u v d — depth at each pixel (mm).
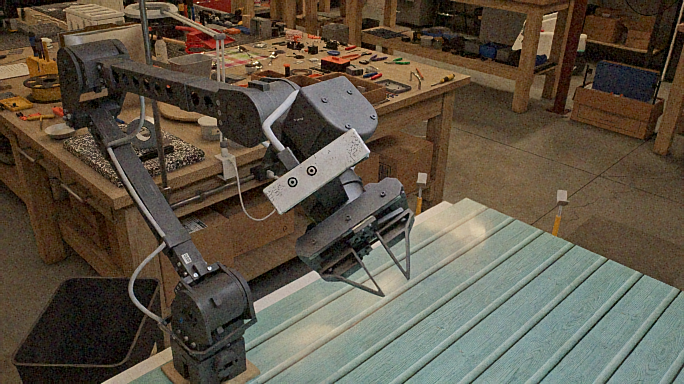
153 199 869
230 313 828
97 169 1791
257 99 577
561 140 4113
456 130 4231
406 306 1097
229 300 824
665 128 3857
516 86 4533
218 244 2147
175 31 3338
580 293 1145
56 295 1581
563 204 1905
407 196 2871
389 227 547
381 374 943
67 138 1954
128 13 1891
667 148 3890
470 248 1279
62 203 2712
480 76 5462
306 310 1080
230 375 909
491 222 1381
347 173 558
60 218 2592
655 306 1114
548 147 3995
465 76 2814
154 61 2763
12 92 2394
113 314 1704
